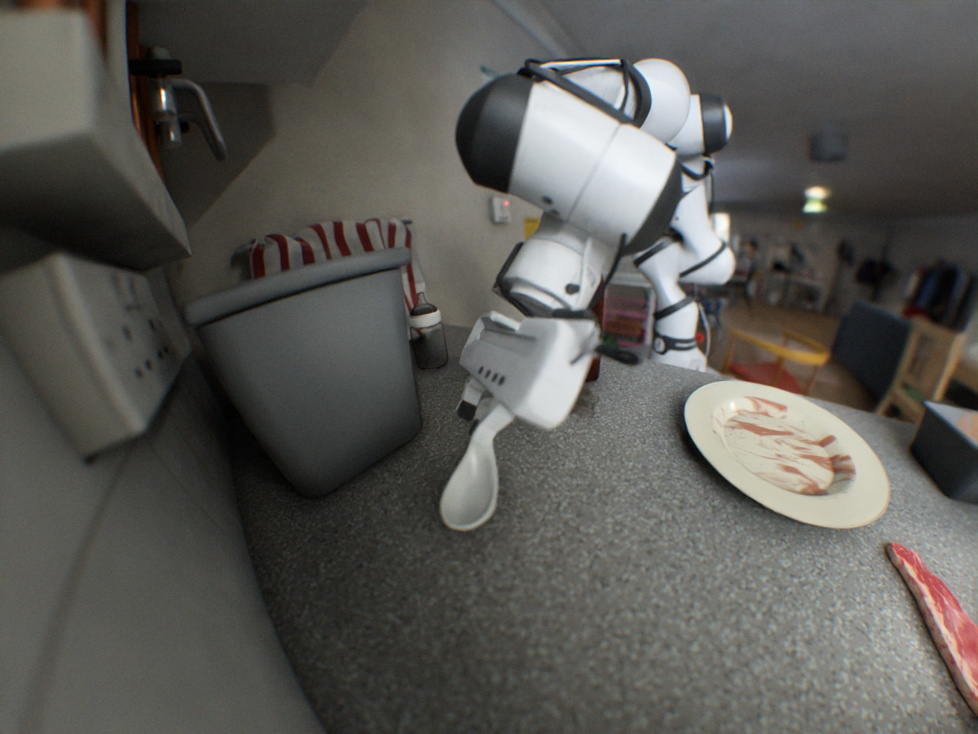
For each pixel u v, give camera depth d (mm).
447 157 646
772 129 1180
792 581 101
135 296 93
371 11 322
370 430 268
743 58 624
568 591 149
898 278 2040
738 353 2322
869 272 2462
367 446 269
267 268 362
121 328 73
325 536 198
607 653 106
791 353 830
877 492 104
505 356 233
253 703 51
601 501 214
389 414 283
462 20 487
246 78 185
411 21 395
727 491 188
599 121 128
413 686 98
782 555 120
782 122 1035
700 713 61
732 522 161
